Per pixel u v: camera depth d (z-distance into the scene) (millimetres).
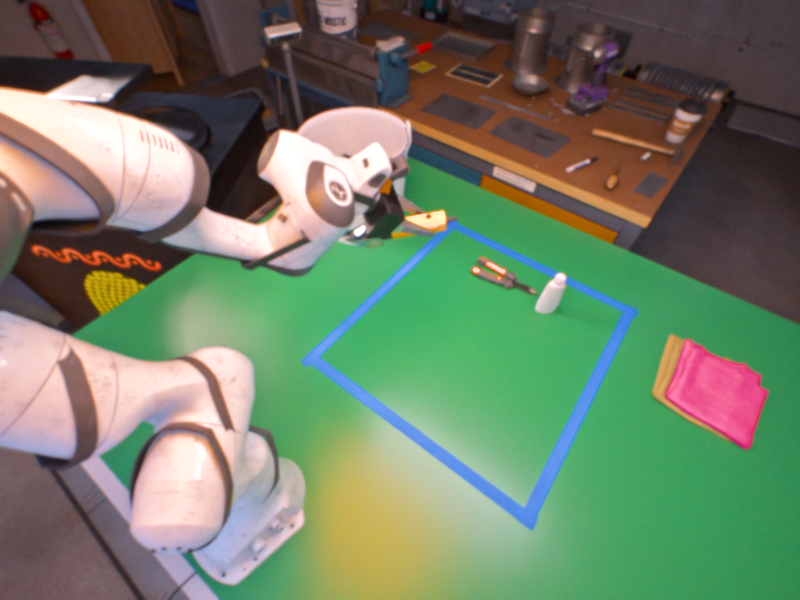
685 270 2256
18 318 353
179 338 993
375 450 829
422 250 1191
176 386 446
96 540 1422
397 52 1437
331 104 1730
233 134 1392
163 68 3478
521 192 1396
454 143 1433
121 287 1404
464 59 1826
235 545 656
